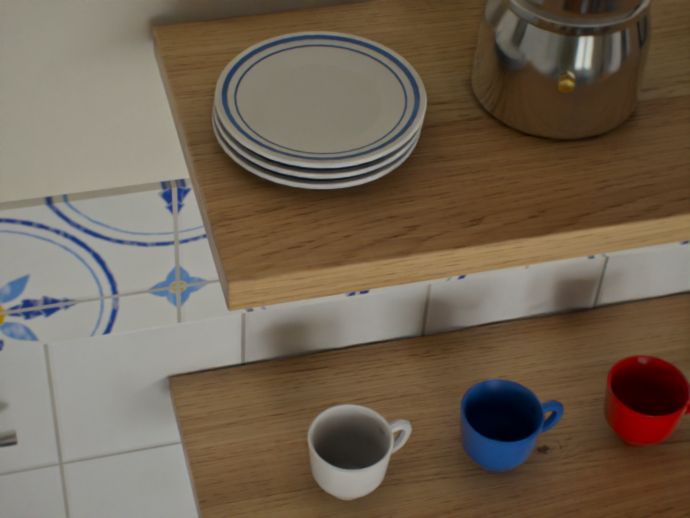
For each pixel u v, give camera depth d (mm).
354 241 794
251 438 1124
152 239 1053
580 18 806
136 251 1058
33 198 1009
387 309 1176
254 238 792
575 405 1161
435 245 795
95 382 1150
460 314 1204
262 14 934
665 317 1233
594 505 1095
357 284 792
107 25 924
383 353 1190
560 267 1193
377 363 1182
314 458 1050
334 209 811
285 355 1185
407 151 829
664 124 875
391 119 829
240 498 1084
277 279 774
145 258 1065
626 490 1106
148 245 1057
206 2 930
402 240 796
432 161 843
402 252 790
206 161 834
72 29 920
